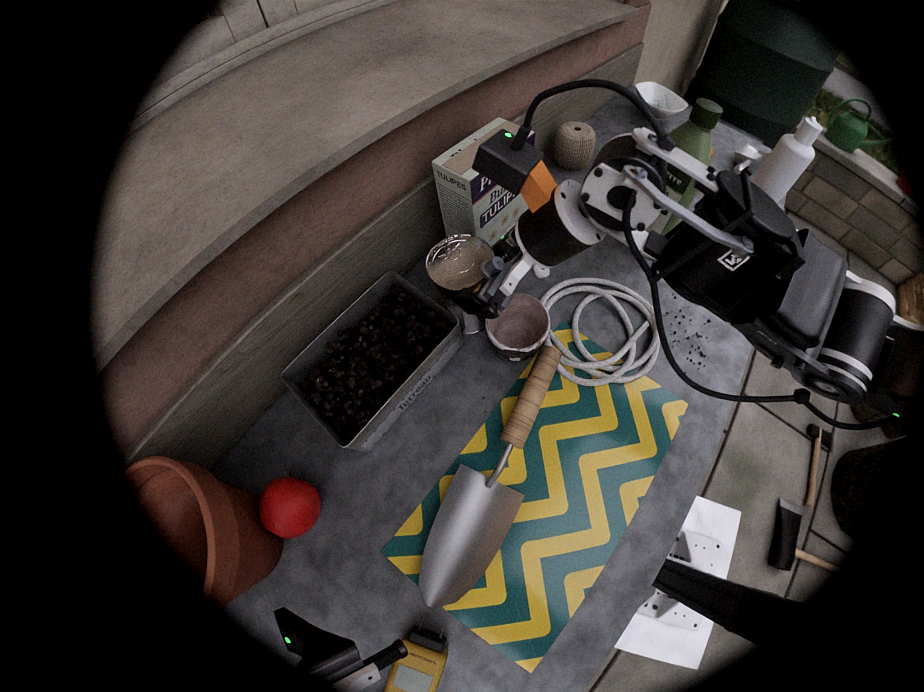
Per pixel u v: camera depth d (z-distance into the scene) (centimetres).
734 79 113.4
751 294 19.9
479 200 36.7
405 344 36.4
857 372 16.9
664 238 24.5
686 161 18.9
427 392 38.3
